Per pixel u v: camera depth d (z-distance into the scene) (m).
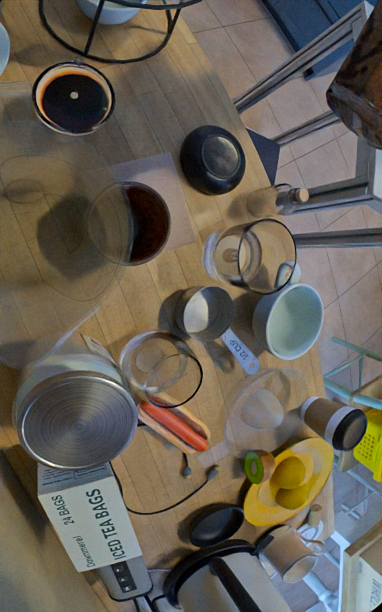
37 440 0.249
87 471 0.286
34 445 0.248
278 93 1.396
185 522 0.366
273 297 0.351
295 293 0.373
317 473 0.358
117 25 0.448
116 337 0.403
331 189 0.520
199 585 0.292
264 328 0.343
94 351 0.315
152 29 0.448
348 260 1.305
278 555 0.296
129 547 0.253
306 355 0.395
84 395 0.253
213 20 1.438
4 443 0.388
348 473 1.156
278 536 0.327
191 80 0.439
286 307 0.390
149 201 0.364
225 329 0.369
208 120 0.432
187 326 0.403
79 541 0.256
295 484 0.328
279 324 0.389
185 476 0.370
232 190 0.412
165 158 0.425
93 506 0.262
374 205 0.440
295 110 1.387
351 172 1.354
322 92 1.401
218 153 0.401
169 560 0.355
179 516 0.368
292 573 0.271
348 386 1.229
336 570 1.036
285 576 0.269
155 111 0.433
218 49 1.418
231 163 0.400
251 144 0.429
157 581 0.348
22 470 0.383
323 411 0.334
